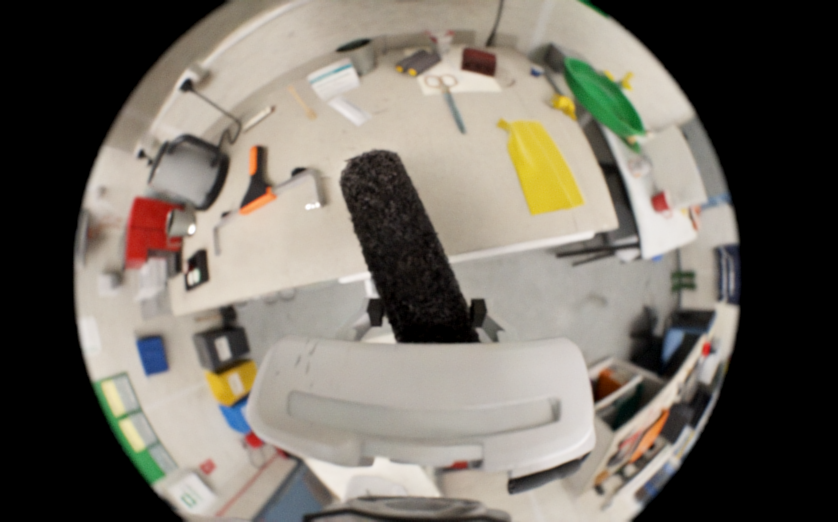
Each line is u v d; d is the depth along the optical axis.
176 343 0.791
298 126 0.330
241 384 1.132
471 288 1.172
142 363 0.393
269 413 0.074
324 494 1.280
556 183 0.273
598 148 0.779
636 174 0.346
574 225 0.276
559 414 0.069
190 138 0.180
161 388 0.503
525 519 0.439
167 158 0.164
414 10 0.172
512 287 1.144
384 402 0.087
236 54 0.138
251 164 0.304
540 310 1.124
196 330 1.026
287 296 1.306
